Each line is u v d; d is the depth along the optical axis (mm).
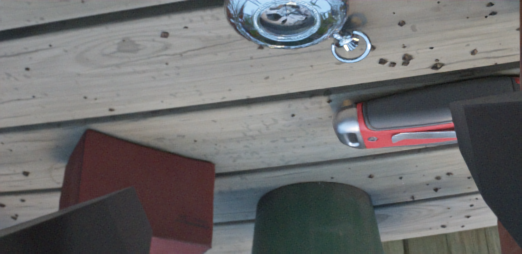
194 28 266
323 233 370
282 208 383
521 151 89
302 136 348
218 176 380
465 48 302
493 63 315
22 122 308
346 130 312
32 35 258
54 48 264
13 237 74
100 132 323
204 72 292
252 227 445
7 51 261
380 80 315
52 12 246
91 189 301
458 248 2192
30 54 265
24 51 263
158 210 321
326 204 384
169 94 302
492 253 2172
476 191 445
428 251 2192
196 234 328
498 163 99
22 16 245
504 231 165
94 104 302
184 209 332
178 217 327
